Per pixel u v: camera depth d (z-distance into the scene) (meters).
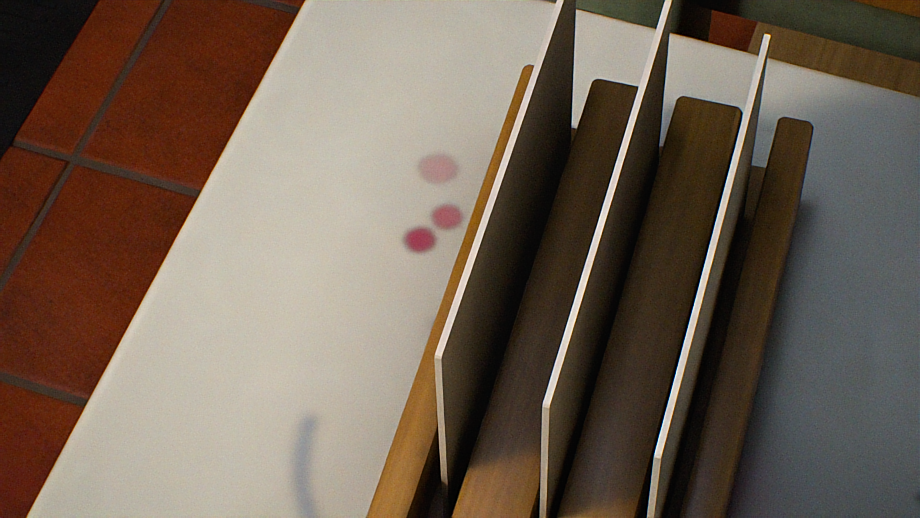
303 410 0.549
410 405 0.507
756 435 0.541
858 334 0.559
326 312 0.567
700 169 0.548
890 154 0.595
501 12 0.630
